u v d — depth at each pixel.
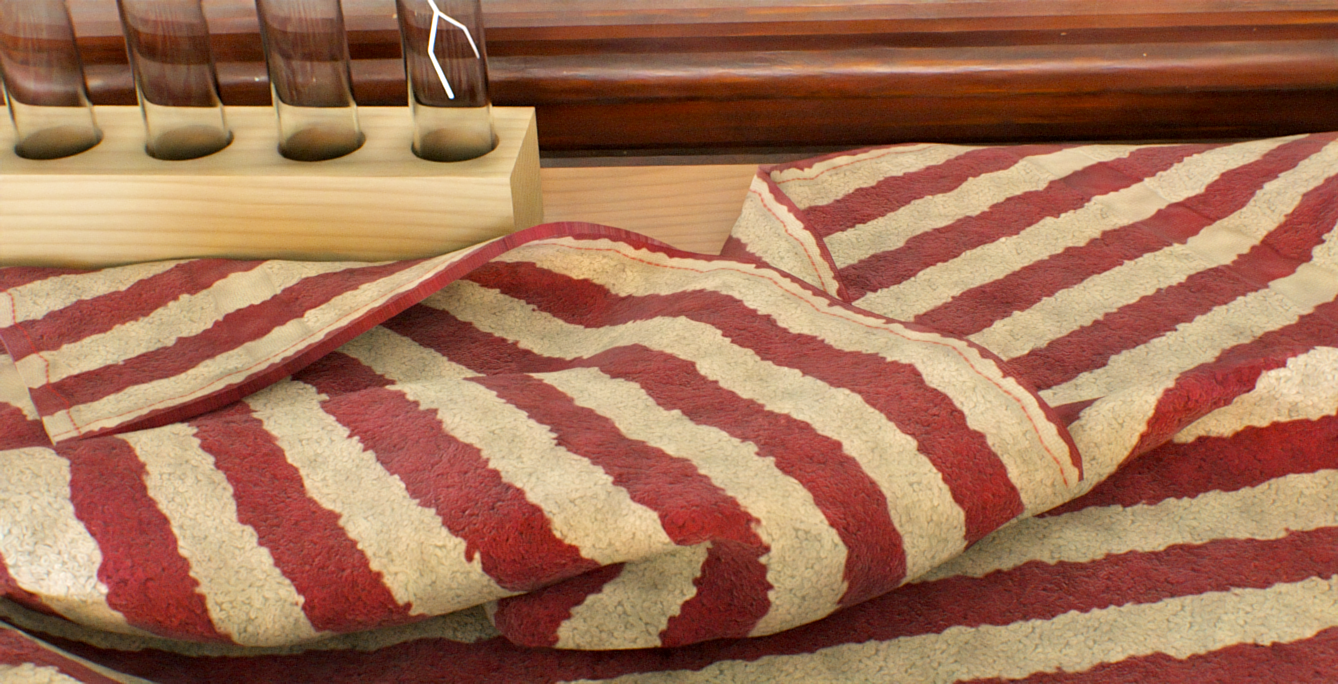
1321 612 0.401
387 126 0.551
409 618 0.377
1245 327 0.501
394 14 0.639
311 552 0.383
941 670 0.389
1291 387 0.433
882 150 0.600
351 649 0.401
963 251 0.542
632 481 0.379
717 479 0.381
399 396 0.427
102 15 0.645
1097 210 0.561
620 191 0.594
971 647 0.395
